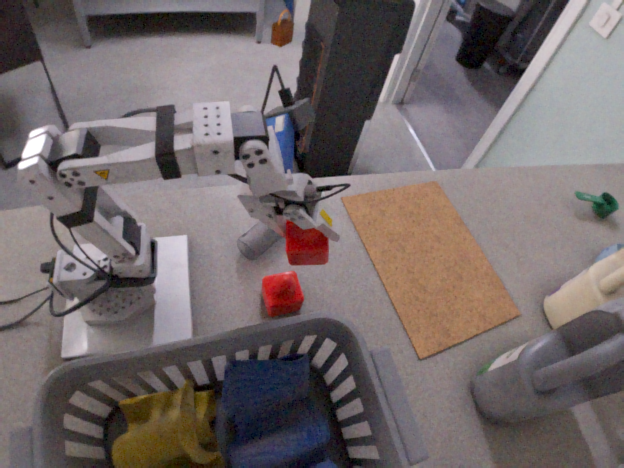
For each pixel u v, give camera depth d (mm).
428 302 529
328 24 1172
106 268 376
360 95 1422
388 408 303
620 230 731
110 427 358
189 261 496
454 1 3380
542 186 750
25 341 389
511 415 400
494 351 506
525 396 368
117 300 416
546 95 1194
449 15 3450
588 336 342
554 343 378
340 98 1404
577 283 496
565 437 448
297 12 2579
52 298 391
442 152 2189
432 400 451
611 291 445
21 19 1177
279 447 334
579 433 454
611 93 957
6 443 324
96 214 283
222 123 255
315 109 1432
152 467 332
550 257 635
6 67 1305
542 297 579
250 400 362
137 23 2428
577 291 493
